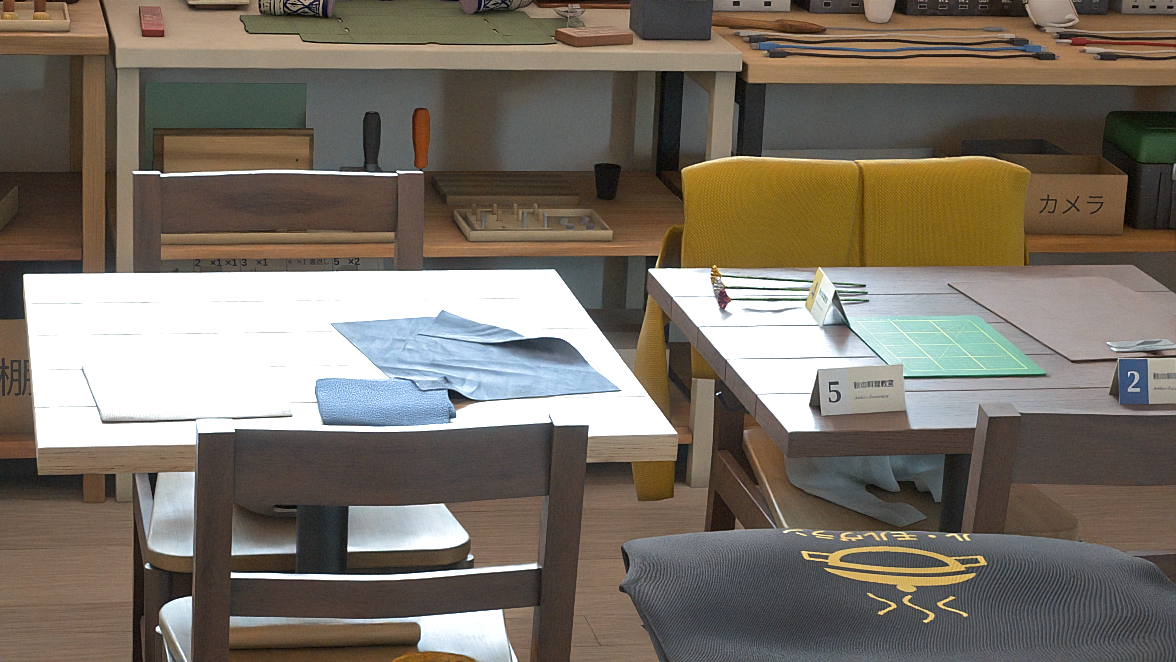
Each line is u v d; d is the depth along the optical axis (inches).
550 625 111.68
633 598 54.27
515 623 172.43
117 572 177.34
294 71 208.63
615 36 188.66
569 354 127.56
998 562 57.15
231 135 186.93
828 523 139.72
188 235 186.39
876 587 55.89
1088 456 113.33
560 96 213.36
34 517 185.91
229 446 105.77
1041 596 55.78
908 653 53.12
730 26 198.14
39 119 205.72
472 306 135.05
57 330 127.99
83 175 182.75
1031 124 221.90
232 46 182.11
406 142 211.89
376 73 209.95
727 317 135.34
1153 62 196.86
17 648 165.01
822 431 119.33
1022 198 153.65
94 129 182.04
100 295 133.81
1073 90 221.84
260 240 187.49
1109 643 53.62
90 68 180.90
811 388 125.01
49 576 176.03
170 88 193.29
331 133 210.51
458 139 212.65
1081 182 199.83
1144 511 197.55
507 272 141.28
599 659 167.73
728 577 55.18
